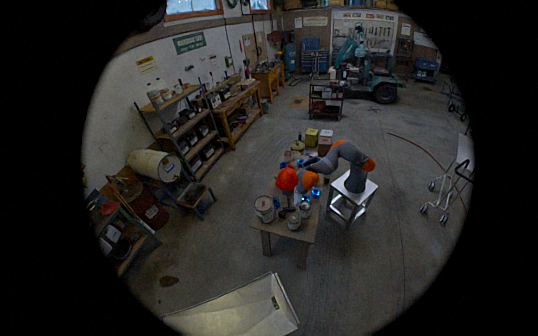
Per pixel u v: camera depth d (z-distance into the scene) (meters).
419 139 3.264
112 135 1.855
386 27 5.334
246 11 4.036
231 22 3.544
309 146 3.194
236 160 3.285
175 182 2.921
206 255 1.989
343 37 6.070
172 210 2.528
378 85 4.376
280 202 1.603
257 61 4.646
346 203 2.363
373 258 1.787
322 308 1.498
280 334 0.770
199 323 0.816
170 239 2.168
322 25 6.029
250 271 1.825
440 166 2.660
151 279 1.772
